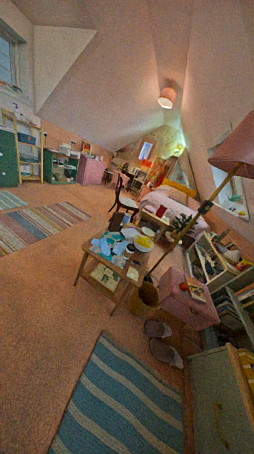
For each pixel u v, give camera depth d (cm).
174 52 140.6
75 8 103.4
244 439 39.8
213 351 66.9
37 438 41.9
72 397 51.7
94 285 83.9
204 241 182.1
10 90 152.1
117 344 72.9
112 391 57.2
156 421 54.1
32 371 54.1
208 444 47.0
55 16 118.6
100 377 59.6
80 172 304.4
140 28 123.5
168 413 57.2
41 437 42.3
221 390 53.7
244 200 114.7
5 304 70.0
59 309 77.9
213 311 82.0
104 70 155.5
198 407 58.3
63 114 205.9
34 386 51.0
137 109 251.6
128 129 319.8
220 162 74.8
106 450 44.3
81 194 261.8
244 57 67.3
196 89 144.9
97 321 80.1
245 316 77.0
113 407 53.3
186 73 158.8
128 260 73.2
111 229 90.9
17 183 198.0
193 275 152.4
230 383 52.3
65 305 81.0
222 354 62.0
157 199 212.1
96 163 317.3
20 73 164.5
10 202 149.5
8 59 155.0
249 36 60.0
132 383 61.8
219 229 193.9
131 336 79.9
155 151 387.0
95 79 163.6
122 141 379.6
